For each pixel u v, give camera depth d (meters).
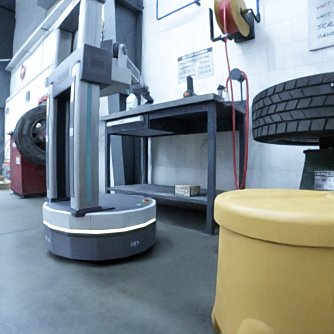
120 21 2.449
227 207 0.431
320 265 0.325
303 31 1.503
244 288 0.400
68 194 1.266
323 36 1.409
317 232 0.313
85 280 0.852
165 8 2.372
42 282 0.808
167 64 2.389
